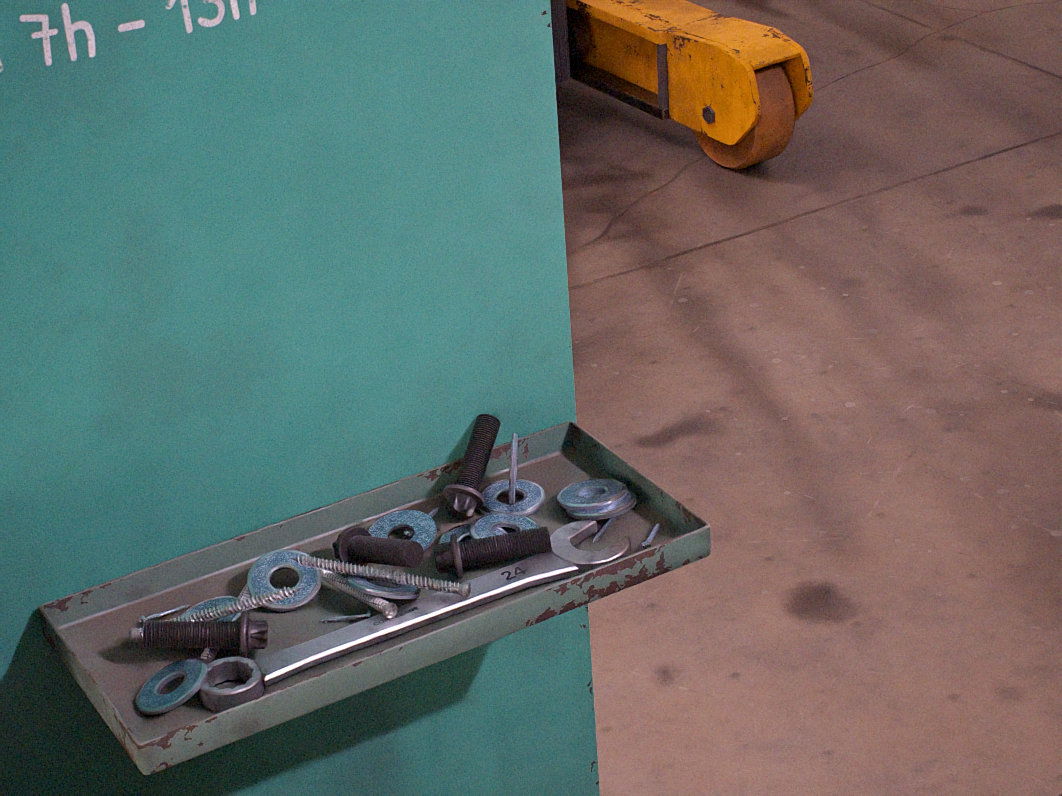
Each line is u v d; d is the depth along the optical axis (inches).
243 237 49.78
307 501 53.56
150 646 49.03
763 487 135.67
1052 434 139.07
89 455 49.92
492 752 60.04
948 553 127.84
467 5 50.43
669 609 124.63
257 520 53.01
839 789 109.70
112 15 46.09
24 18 45.11
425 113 50.98
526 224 53.70
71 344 48.59
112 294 48.63
